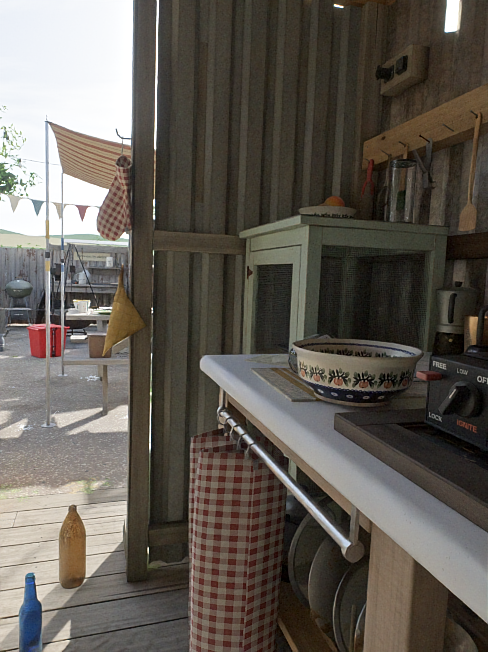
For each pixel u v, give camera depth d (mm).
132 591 1614
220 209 1659
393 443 475
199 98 1620
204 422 1727
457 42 1432
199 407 1735
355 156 1767
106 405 3631
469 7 1354
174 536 1691
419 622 441
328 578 787
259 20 1627
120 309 1549
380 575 480
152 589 1628
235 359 1057
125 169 1455
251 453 856
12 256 9080
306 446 557
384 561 473
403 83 1575
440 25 1466
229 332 1745
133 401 1594
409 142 1490
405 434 505
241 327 1730
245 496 860
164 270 1648
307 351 672
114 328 1551
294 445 587
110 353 3587
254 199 1692
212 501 861
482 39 1334
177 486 1723
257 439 952
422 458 437
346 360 637
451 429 507
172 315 1649
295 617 887
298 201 1770
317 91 1718
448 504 388
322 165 1756
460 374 495
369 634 498
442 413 485
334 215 1516
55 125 3143
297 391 757
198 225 1667
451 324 1153
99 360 3493
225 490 858
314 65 1709
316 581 786
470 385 474
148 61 1491
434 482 405
